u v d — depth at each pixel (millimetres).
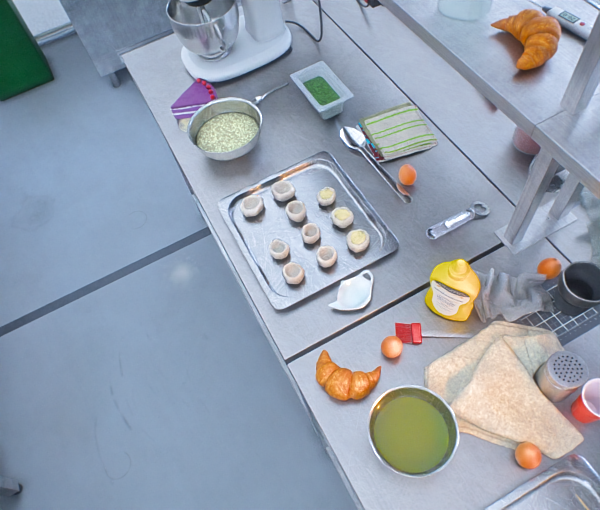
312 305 1136
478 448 949
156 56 1650
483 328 1067
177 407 1965
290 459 1824
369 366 1051
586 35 892
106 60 2798
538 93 849
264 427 1892
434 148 1329
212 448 1873
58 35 3249
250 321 2119
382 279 1150
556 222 1173
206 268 2275
